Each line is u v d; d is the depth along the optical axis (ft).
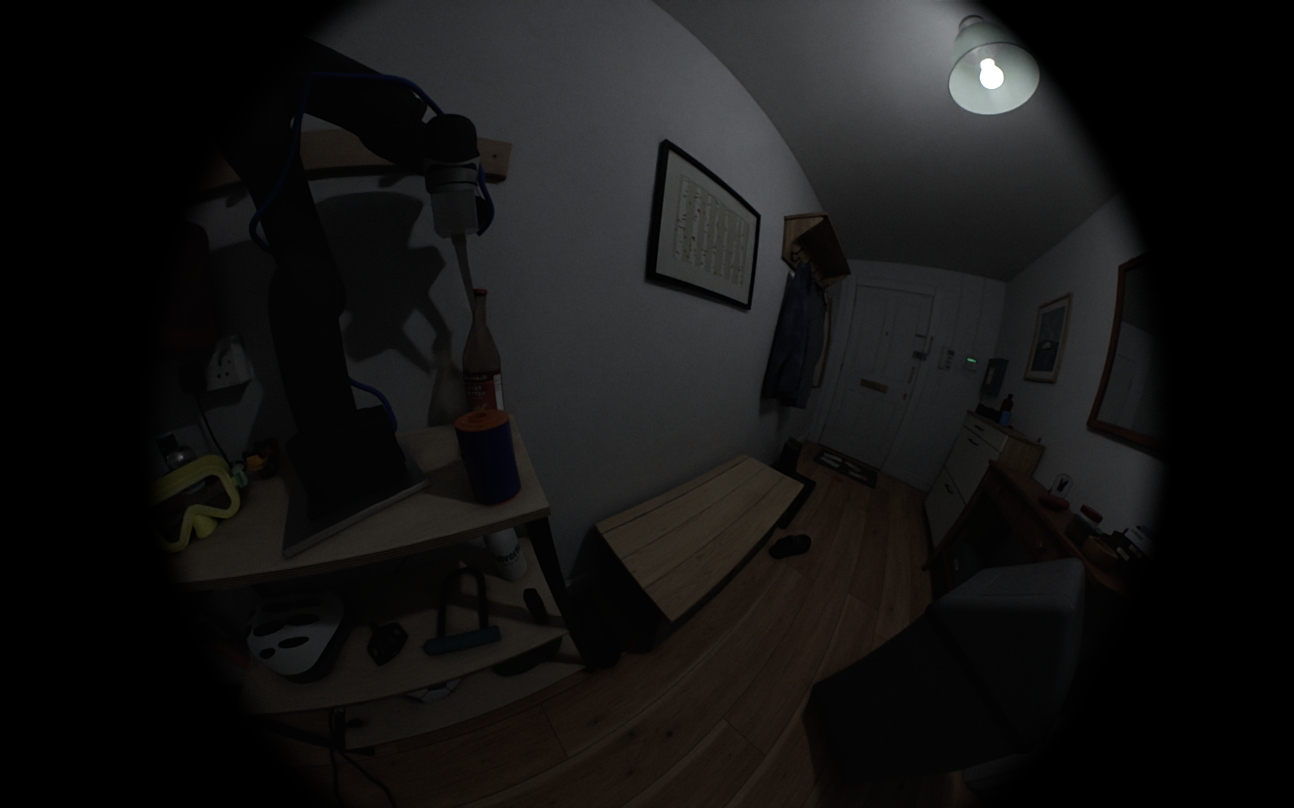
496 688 1.132
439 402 1.209
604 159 1.257
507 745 0.803
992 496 1.554
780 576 3.151
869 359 6.484
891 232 3.657
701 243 2.128
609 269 1.680
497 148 0.798
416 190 0.666
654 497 3.079
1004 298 2.435
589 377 1.912
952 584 1.660
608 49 0.718
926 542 3.249
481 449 0.640
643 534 2.294
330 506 0.381
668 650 2.105
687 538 2.288
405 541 0.464
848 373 7.172
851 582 2.821
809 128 1.916
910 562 2.888
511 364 1.470
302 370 0.301
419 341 1.020
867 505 4.795
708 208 2.010
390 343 0.899
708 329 2.661
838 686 1.170
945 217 2.119
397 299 0.851
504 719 1.032
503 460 0.712
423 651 0.699
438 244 0.895
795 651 1.958
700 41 0.934
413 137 0.379
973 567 1.493
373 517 0.480
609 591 2.609
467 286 0.882
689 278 2.189
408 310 0.918
